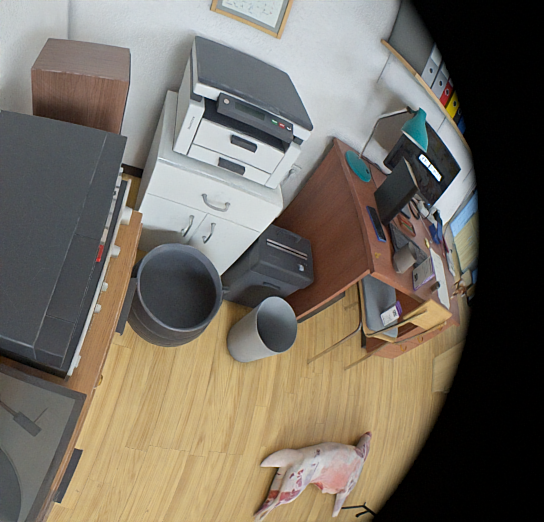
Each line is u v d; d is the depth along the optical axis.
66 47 0.701
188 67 0.963
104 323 0.639
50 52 0.684
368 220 0.683
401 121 0.623
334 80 0.759
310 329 1.204
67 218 0.486
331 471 0.649
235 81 0.727
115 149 0.567
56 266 0.444
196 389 1.121
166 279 1.319
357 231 0.726
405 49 0.339
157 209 1.155
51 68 0.639
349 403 0.929
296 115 0.668
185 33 0.969
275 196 0.900
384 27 0.405
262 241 1.036
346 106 0.802
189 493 0.871
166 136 1.033
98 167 0.542
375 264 0.592
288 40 0.764
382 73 0.558
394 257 0.574
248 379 1.117
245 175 0.907
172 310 1.270
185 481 0.905
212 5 0.809
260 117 0.703
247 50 0.899
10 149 0.567
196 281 1.251
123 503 0.879
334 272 0.830
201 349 1.213
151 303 1.292
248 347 1.039
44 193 0.512
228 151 0.867
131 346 1.239
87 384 0.573
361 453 0.625
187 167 0.958
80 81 0.643
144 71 1.191
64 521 0.845
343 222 0.827
